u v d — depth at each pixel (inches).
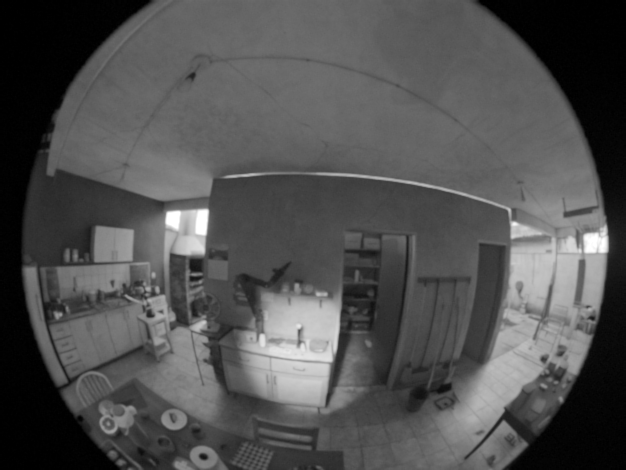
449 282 67.33
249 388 55.75
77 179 25.53
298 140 47.51
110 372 29.87
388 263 94.54
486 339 67.92
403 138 39.98
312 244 71.64
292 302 71.61
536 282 93.29
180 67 14.19
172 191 87.59
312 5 7.45
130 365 45.32
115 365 36.94
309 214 71.99
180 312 118.79
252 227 73.36
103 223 52.89
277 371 55.28
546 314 51.86
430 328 65.79
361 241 147.64
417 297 68.32
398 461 23.53
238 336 61.74
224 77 20.91
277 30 12.19
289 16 9.51
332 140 46.66
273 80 24.07
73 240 29.16
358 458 29.10
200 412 41.54
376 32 11.38
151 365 55.65
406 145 43.01
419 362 67.06
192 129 35.76
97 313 35.86
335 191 71.56
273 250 72.56
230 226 74.05
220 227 74.38
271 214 72.97
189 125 33.60
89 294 37.63
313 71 22.02
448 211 68.08
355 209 70.90
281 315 71.77
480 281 84.79
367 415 52.03
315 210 71.88
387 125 36.03
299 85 25.86
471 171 45.26
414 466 18.60
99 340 32.51
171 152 44.88
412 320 68.16
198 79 19.24
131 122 21.90
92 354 23.84
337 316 70.19
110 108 12.04
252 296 66.84
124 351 48.44
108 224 57.21
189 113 28.85
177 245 124.26
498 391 33.85
